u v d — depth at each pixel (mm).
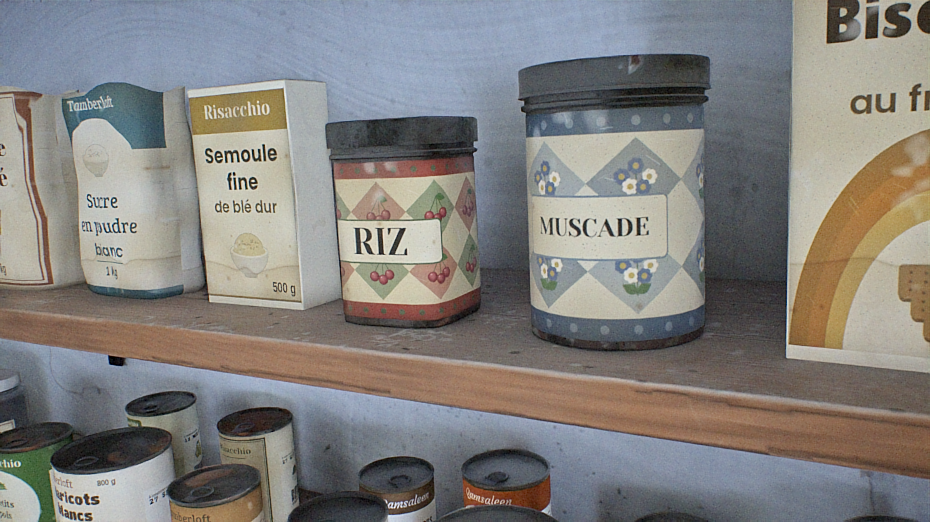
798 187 356
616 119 375
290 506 752
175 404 822
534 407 374
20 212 659
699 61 383
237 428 734
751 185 567
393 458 667
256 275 554
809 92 347
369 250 468
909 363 342
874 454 301
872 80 332
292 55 763
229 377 886
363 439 798
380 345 430
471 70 666
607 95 374
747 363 365
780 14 538
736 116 564
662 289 390
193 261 625
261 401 866
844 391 320
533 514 523
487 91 662
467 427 730
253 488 603
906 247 336
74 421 1059
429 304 459
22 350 1095
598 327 394
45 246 666
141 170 585
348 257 477
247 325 497
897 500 552
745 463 602
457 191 473
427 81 690
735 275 583
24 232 660
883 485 555
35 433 754
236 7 789
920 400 305
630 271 386
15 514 715
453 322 477
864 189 341
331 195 558
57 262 673
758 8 545
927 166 326
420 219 452
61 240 673
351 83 733
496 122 663
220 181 557
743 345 395
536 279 421
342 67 735
